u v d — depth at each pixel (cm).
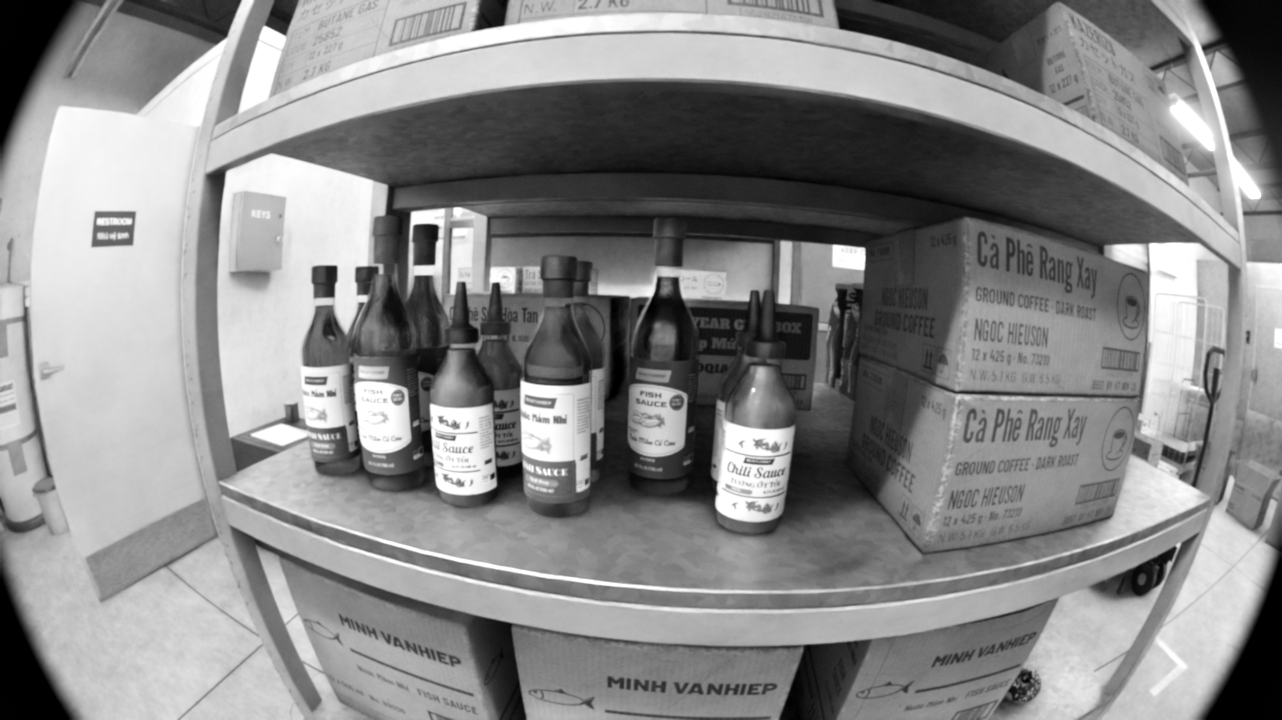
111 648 49.9
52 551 59.2
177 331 135.3
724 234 113.0
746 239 279.7
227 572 131.8
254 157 32.6
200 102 122.1
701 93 37.7
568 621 34.0
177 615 90.9
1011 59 38.4
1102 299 29.7
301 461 48.8
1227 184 17.5
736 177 67.8
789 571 34.6
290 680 43.1
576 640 41.2
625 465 58.3
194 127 119.9
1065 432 31.5
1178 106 92.9
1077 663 44.4
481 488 43.9
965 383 32.8
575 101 40.6
